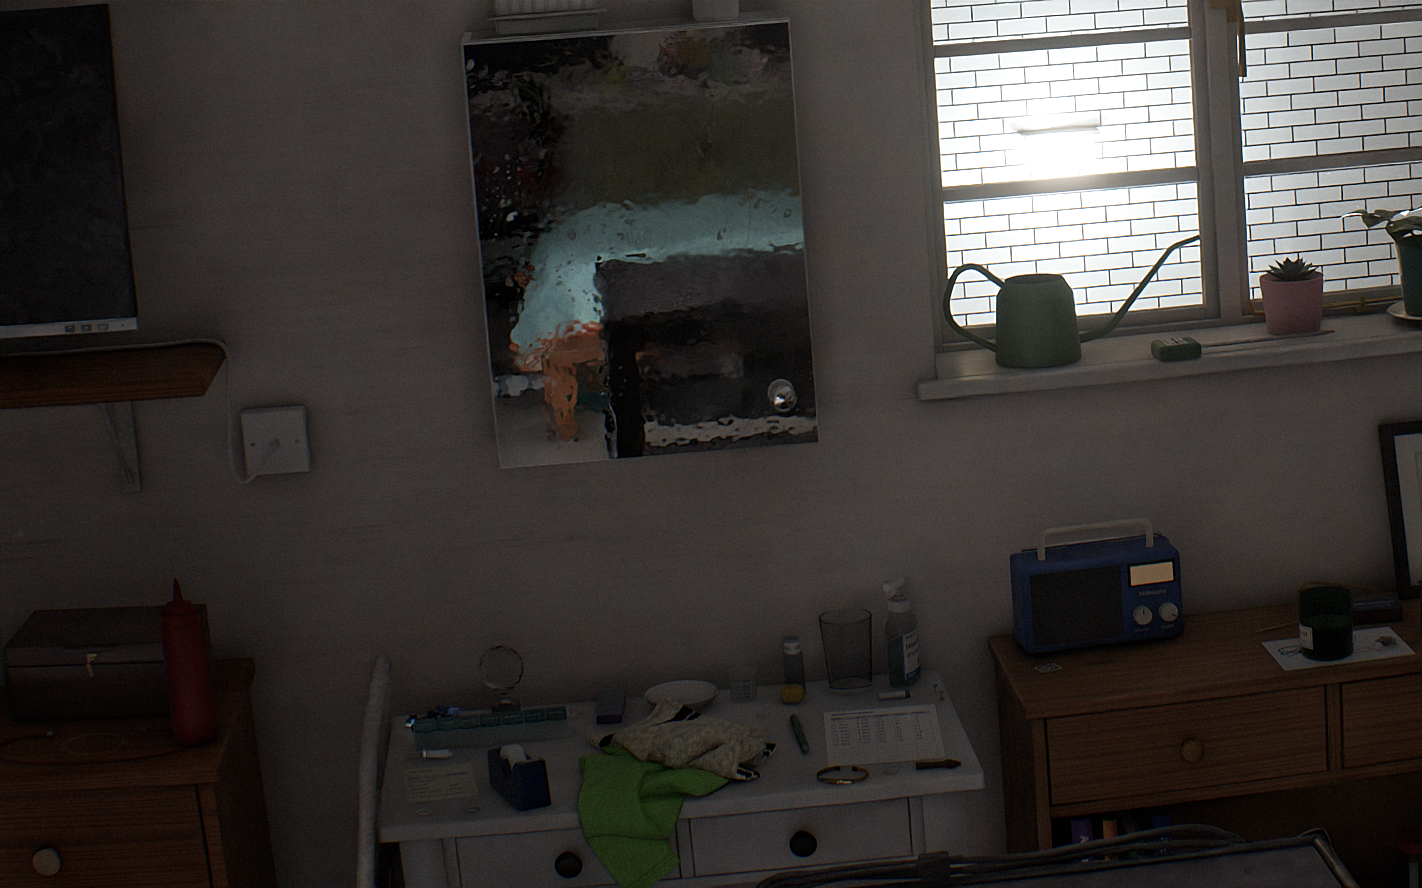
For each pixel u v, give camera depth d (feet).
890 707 11.880
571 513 12.130
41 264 11.129
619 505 12.163
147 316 11.748
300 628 11.961
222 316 11.805
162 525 11.824
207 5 11.697
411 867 10.726
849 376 12.294
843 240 12.243
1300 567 12.719
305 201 11.831
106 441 11.755
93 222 11.155
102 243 11.167
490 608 12.100
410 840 10.641
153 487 11.805
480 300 11.993
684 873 10.971
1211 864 7.571
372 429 11.953
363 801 10.557
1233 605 12.678
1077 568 12.073
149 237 11.726
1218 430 12.599
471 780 11.132
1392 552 12.790
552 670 12.167
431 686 12.080
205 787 10.487
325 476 11.932
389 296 11.924
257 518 11.894
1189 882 7.451
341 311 11.893
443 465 12.018
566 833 10.869
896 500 12.372
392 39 11.844
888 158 12.249
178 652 10.615
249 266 11.810
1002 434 12.431
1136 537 12.574
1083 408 12.485
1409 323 12.909
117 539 11.793
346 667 12.009
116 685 11.007
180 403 11.800
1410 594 12.521
